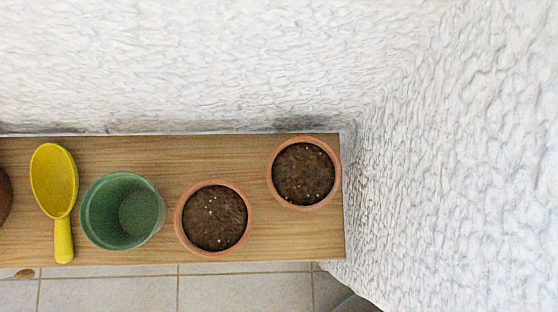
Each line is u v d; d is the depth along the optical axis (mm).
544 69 168
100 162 522
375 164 426
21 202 507
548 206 167
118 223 501
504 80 195
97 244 424
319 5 242
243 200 454
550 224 166
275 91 393
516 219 189
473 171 225
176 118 481
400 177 351
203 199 447
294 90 390
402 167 345
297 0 235
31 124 493
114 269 921
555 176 163
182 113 462
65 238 482
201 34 274
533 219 177
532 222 177
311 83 373
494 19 203
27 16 246
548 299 167
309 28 270
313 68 339
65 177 511
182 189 519
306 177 460
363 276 489
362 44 297
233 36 278
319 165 463
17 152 520
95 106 427
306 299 925
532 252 177
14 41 279
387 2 240
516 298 189
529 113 178
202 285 921
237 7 241
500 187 201
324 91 396
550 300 166
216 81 363
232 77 356
